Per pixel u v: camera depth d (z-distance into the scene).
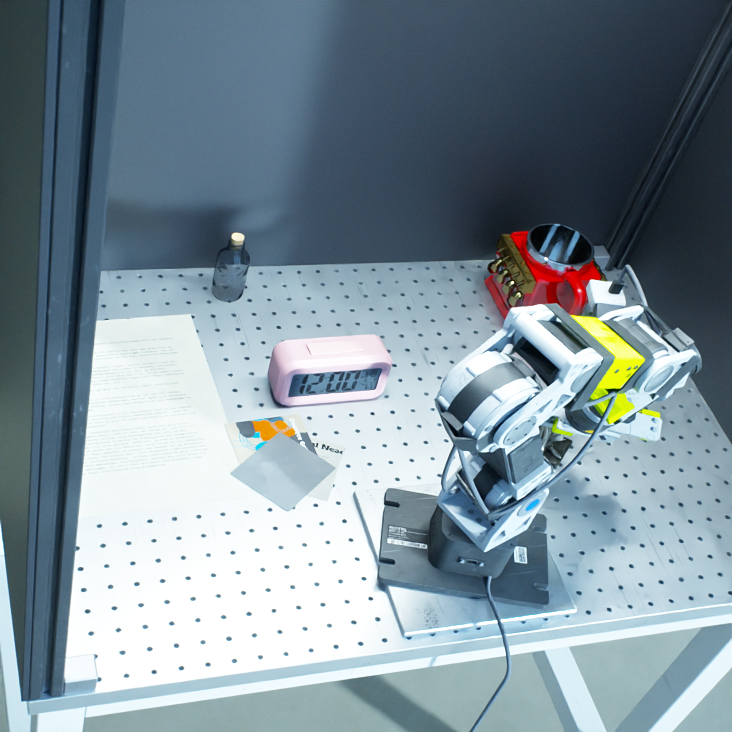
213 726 1.994
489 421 1.042
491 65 1.454
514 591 1.312
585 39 1.461
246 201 1.520
